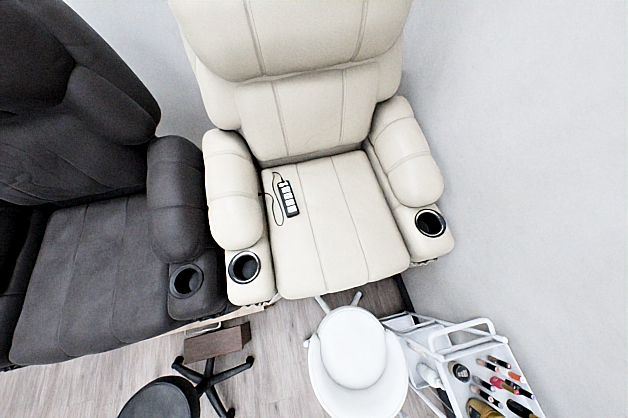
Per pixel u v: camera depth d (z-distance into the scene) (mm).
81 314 607
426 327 914
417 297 1164
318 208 751
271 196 754
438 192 651
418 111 803
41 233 737
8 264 641
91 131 536
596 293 410
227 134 675
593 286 412
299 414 1148
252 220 616
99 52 503
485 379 599
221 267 697
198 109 1182
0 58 371
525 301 556
